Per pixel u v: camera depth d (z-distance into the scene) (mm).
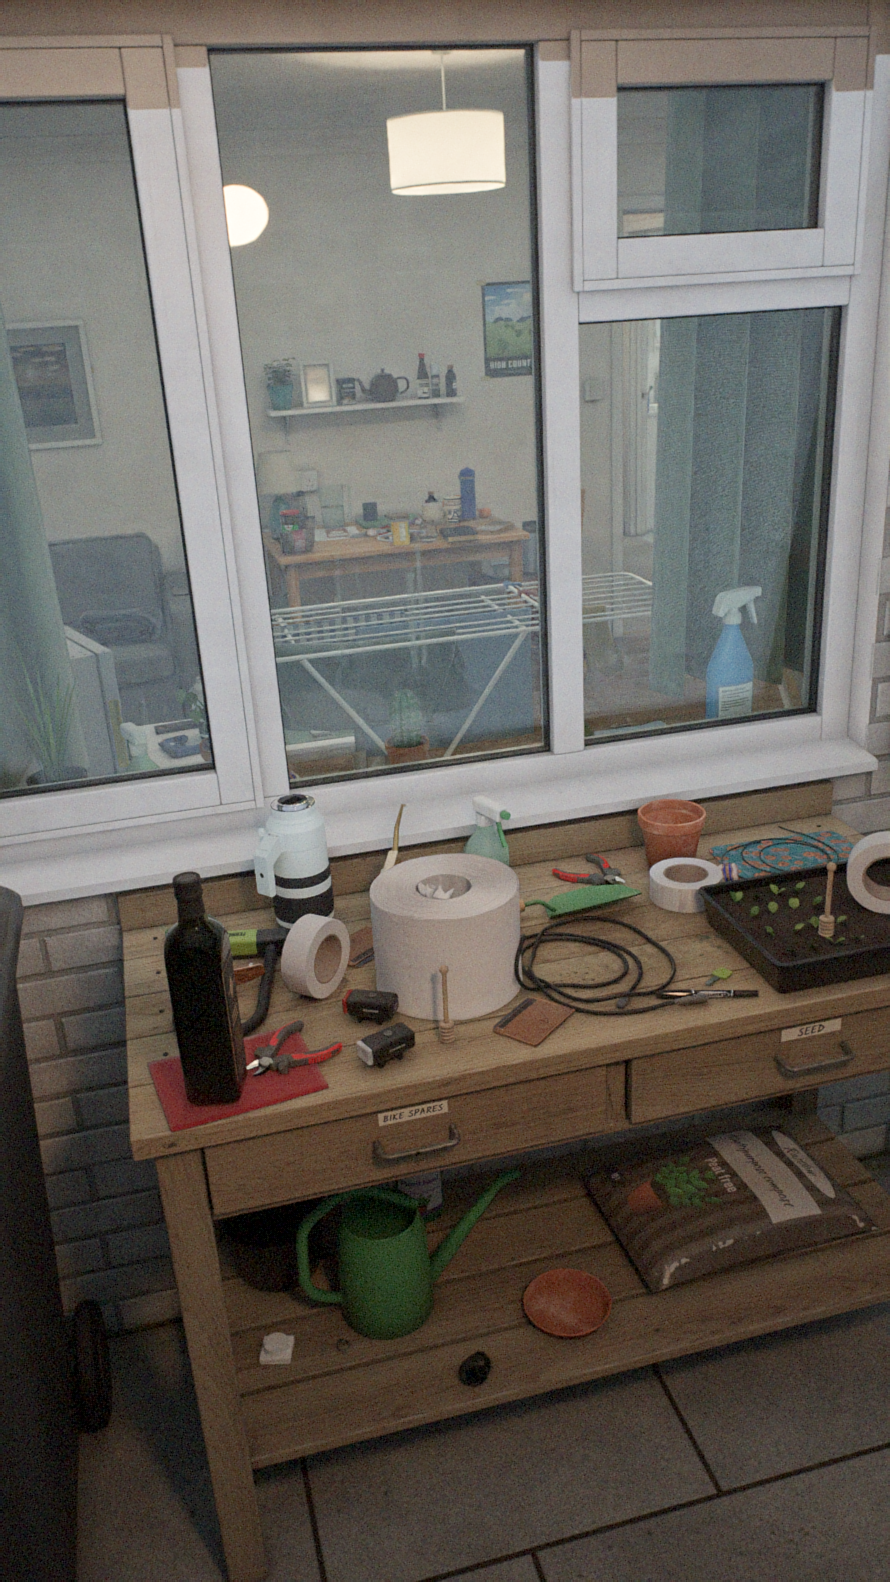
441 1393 1803
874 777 2219
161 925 1940
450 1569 1782
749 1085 1675
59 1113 2037
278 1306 1977
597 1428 1987
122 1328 2231
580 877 1989
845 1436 1948
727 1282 1971
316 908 1867
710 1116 2408
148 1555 1827
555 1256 2056
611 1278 1993
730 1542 1796
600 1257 2037
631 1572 1762
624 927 1850
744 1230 1978
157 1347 2193
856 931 1712
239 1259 1992
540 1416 2014
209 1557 1819
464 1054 1565
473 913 1597
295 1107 1483
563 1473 1915
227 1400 1644
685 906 1877
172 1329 2230
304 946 1658
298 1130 1513
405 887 1683
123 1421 2051
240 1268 2013
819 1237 2002
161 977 1788
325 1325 1935
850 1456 1917
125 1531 1865
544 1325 1905
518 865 2069
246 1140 1498
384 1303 1873
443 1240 1970
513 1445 1966
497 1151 1604
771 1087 1687
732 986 1679
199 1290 1568
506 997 1666
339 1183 1557
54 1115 2036
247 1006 1702
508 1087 1572
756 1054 1659
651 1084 1630
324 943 1739
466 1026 1624
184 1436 2017
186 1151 1489
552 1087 1590
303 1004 1698
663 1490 1878
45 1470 1603
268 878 1810
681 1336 1876
